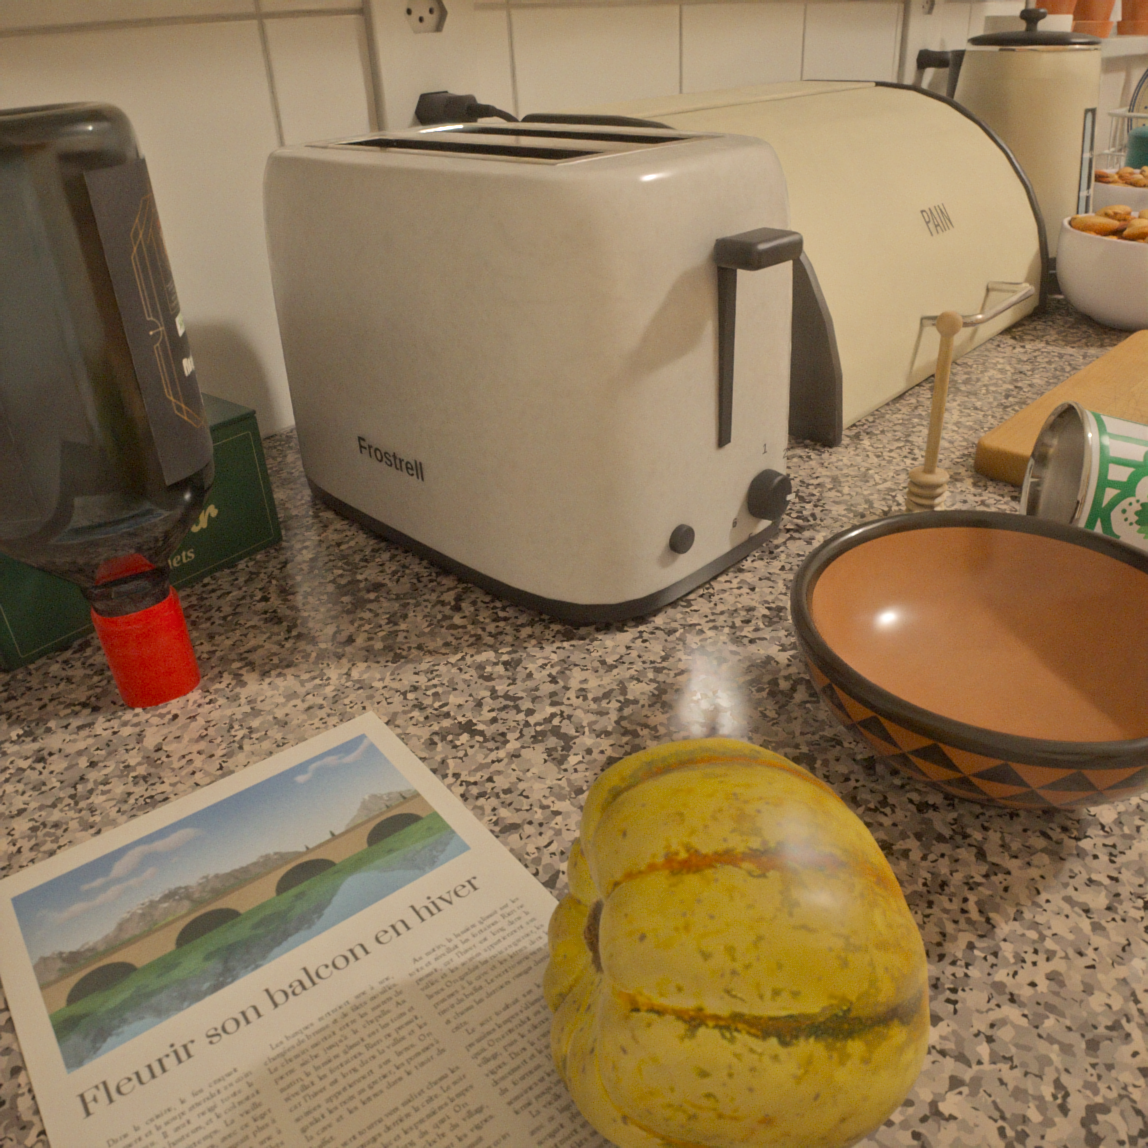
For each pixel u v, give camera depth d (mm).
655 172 349
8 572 399
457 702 383
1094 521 404
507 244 350
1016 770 259
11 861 316
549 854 311
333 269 433
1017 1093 233
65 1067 248
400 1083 243
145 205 298
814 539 486
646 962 182
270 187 457
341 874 306
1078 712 319
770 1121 178
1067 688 331
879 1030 185
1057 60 797
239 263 587
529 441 383
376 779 344
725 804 199
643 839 197
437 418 416
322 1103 238
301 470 592
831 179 611
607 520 391
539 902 293
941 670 346
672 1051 177
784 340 429
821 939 182
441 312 386
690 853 193
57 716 385
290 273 464
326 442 500
